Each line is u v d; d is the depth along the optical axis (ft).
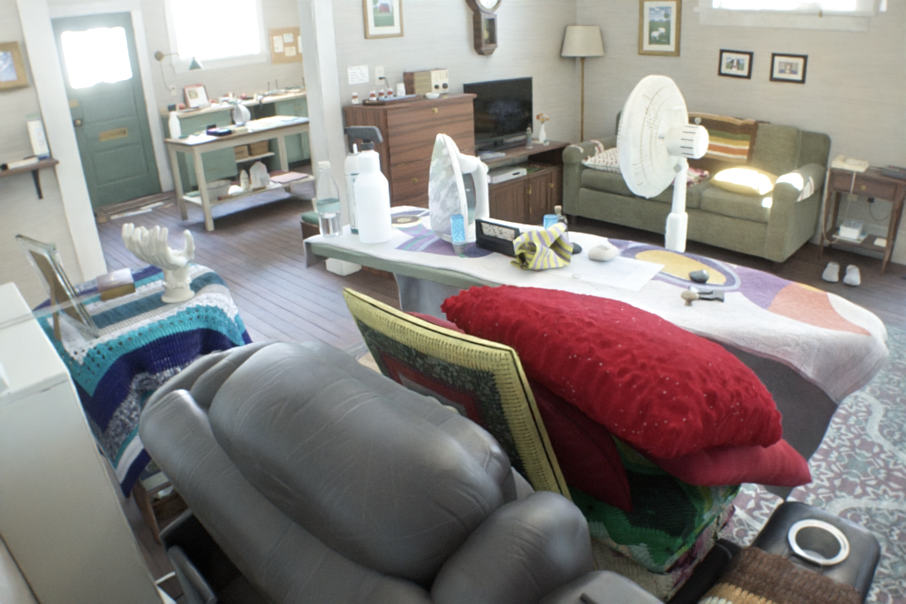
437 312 6.592
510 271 4.567
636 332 2.360
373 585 1.503
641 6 14.725
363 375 2.122
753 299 3.963
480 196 5.324
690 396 2.078
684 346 2.301
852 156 12.555
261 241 15.384
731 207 12.270
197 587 3.024
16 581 1.677
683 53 14.513
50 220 8.396
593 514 3.460
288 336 10.383
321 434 1.765
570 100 17.018
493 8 13.486
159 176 21.646
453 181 4.890
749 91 13.712
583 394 2.237
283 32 23.619
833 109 12.495
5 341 2.087
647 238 14.362
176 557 3.215
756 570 2.740
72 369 4.805
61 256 8.660
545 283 4.331
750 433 2.534
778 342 3.493
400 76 12.561
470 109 12.455
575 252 4.825
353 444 1.723
